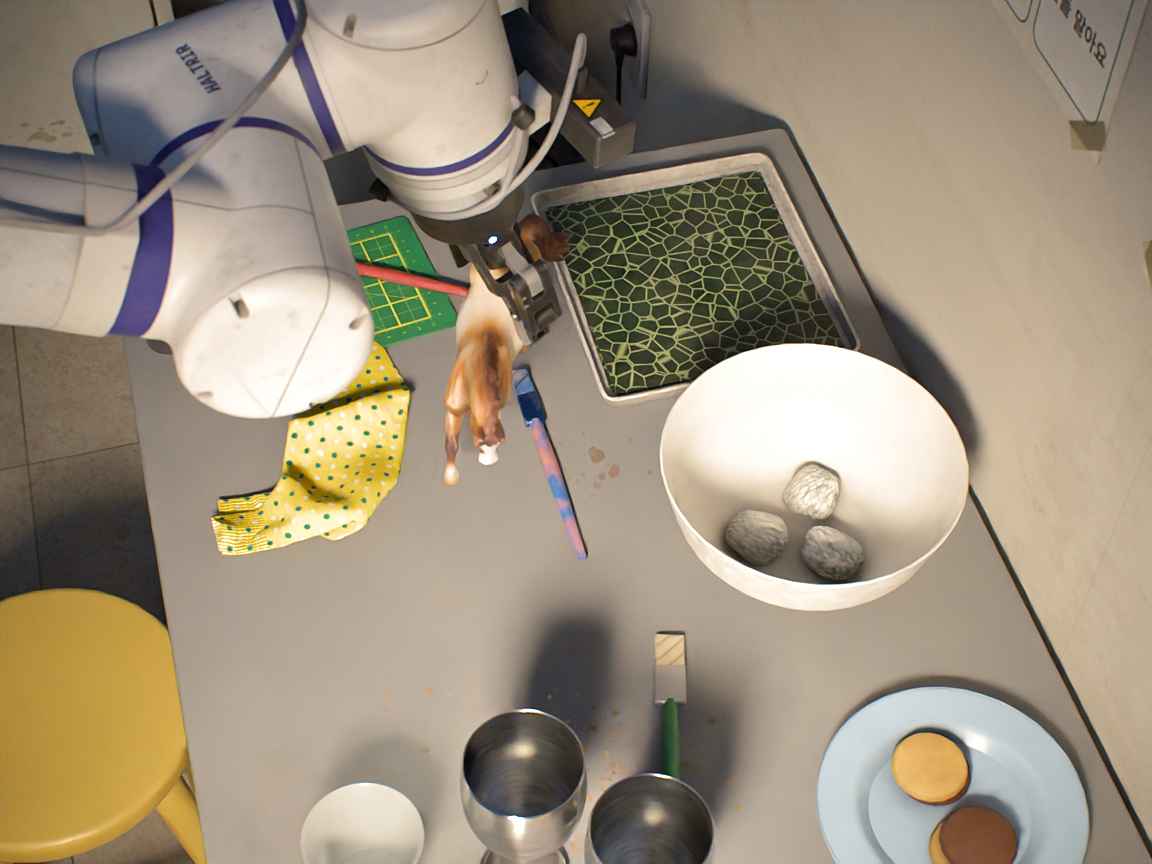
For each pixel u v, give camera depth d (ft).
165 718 5.139
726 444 4.546
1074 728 4.183
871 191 4.956
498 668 4.263
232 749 4.120
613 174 5.306
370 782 4.074
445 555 4.461
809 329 4.912
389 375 4.804
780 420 4.586
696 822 3.612
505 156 3.581
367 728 4.159
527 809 3.798
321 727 4.159
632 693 4.226
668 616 4.360
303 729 4.155
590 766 4.107
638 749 4.135
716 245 5.103
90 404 7.368
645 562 4.456
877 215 4.947
